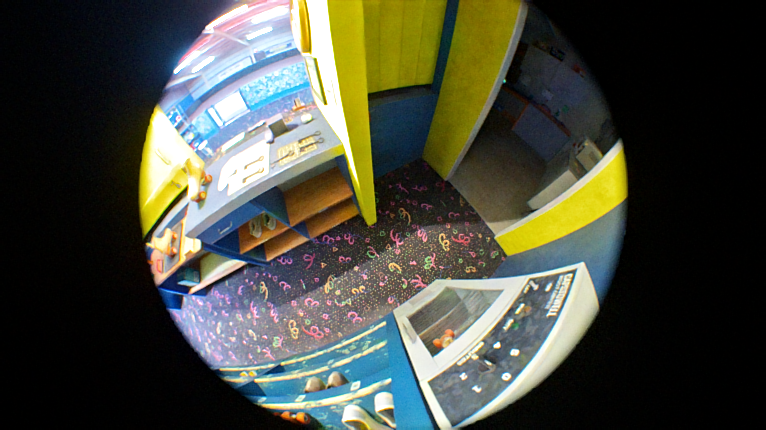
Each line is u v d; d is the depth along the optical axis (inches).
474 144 92.95
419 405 5.17
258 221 39.76
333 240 58.16
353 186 43.61
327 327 40.47
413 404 5.52
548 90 68.05
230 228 25.50
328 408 7.24
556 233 29.91
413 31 29.72
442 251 56.19
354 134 22.83
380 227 61.57
